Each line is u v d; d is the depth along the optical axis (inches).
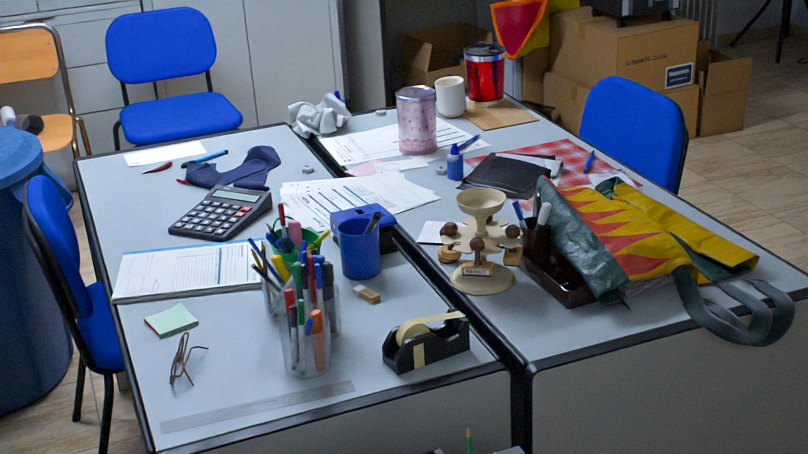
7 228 107.41
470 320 74.21
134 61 157.58
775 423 76.50
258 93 178.12
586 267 72.71
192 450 60.32
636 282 73.30
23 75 157.39
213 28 170.87
